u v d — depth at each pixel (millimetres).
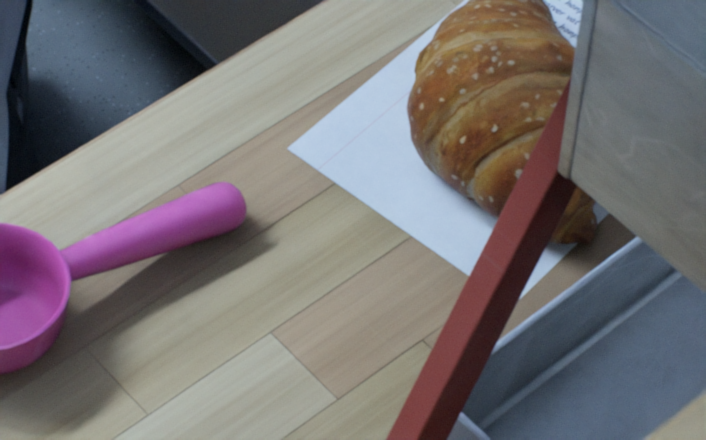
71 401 832
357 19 965
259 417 829
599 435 823
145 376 840
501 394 823
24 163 1875
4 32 1809
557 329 821
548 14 935
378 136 921
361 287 870
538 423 826
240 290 868
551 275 876
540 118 868
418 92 892
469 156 873
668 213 605
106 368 842
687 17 560
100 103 2122
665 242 614
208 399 834
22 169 1867
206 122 924
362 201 898
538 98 872
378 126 924
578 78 604
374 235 887
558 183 690
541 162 687
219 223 869
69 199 896
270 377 841
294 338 853
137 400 833
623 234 890
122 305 862
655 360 846
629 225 625
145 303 862
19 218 889
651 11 565
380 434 825
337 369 844
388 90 938
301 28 961
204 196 868
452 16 925
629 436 823
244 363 845
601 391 836
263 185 903
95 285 868
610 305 845
